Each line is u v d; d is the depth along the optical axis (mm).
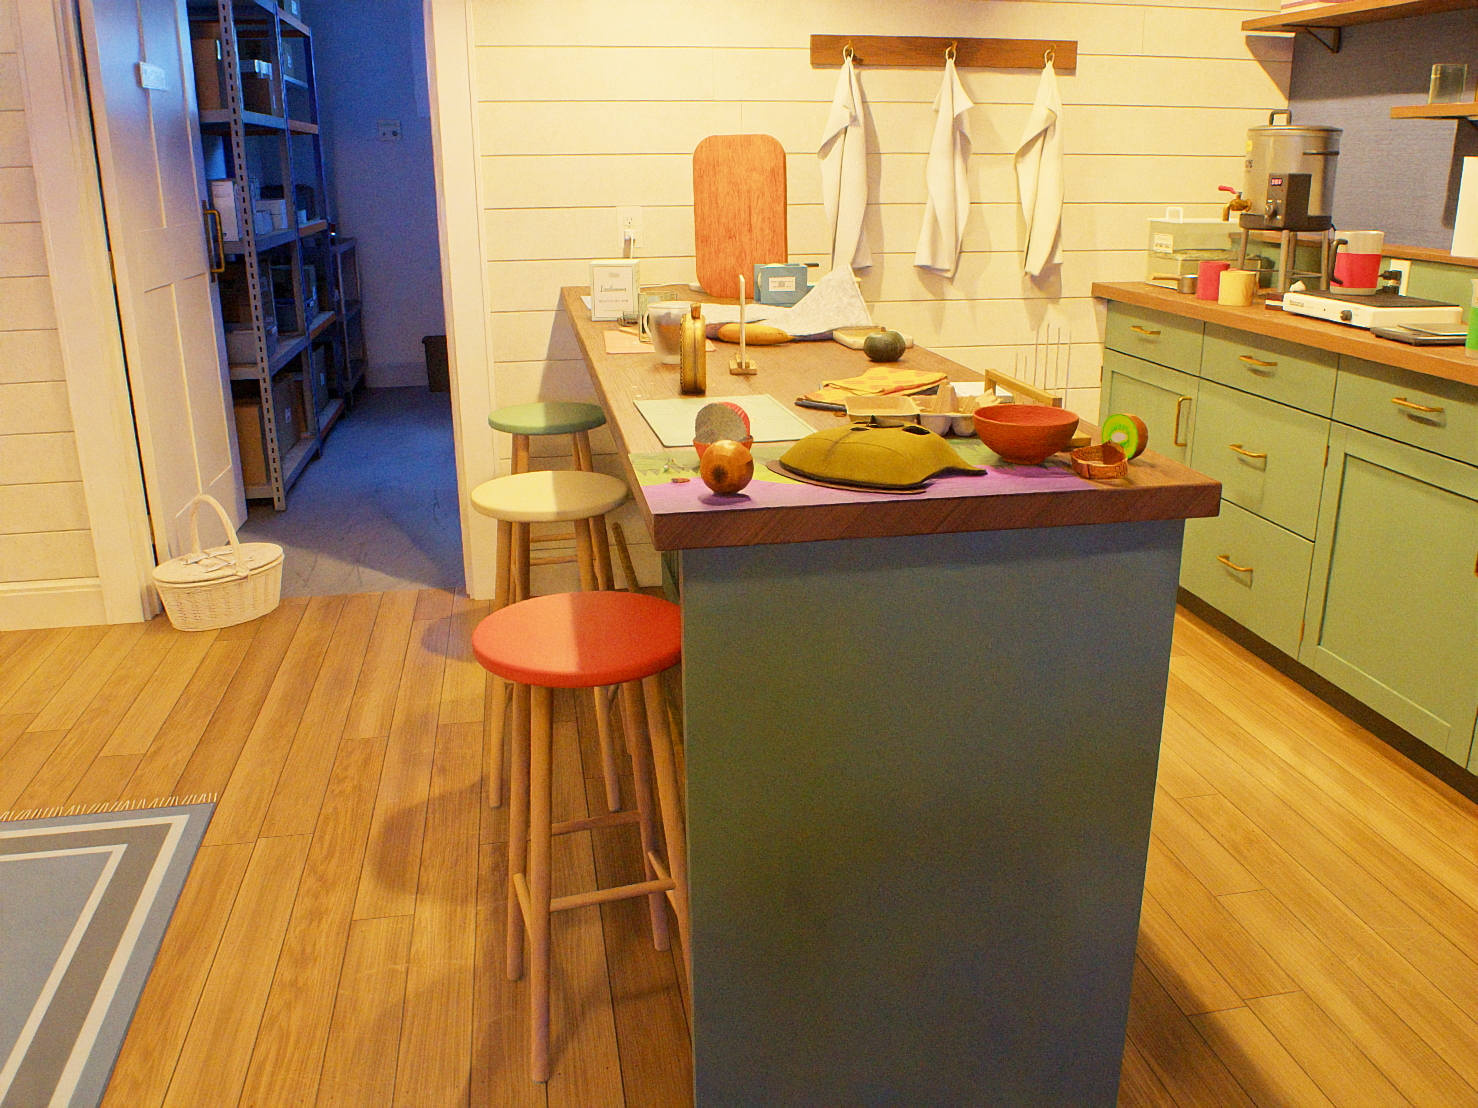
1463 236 2832
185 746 2733
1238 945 2015
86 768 2629
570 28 3243
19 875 2215
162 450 3569
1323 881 2192
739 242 3050
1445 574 2415
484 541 3607
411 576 3871
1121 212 3686
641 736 1849
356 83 6686
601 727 2422
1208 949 2007
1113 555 1333
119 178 3292
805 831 1364
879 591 1292
